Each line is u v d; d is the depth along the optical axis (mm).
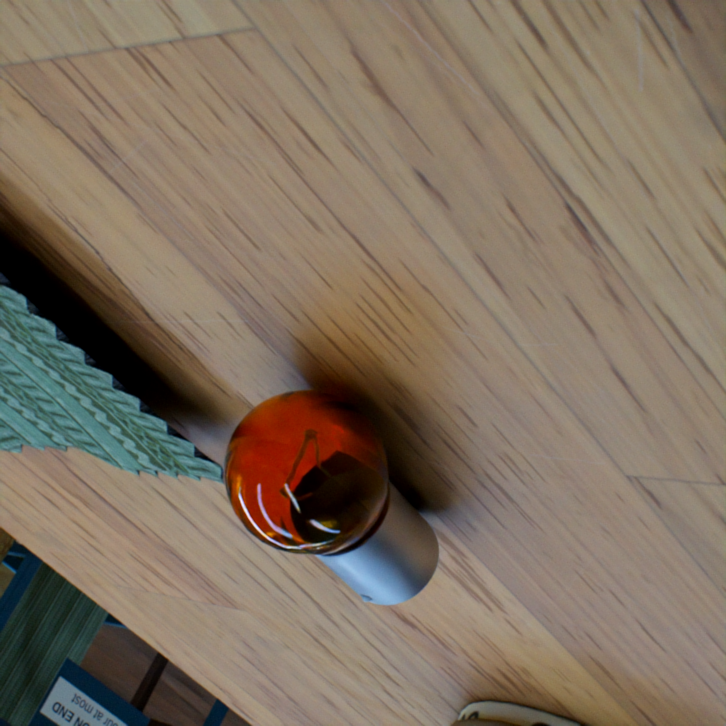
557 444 224
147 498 323
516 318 200
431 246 195
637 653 277
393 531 248
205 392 264
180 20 178
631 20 147
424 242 195
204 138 197
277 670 389
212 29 177
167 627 400
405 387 230
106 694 2205
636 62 151
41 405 292
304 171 193
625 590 256
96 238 233
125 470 295
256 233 211
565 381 208
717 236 168
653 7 144
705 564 235
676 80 151
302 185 196
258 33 174
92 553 374
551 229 180
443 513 262
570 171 170
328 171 191
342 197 194
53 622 2469
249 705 431
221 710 2354
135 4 179
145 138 203
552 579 266
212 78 185
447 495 256
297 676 386
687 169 161
